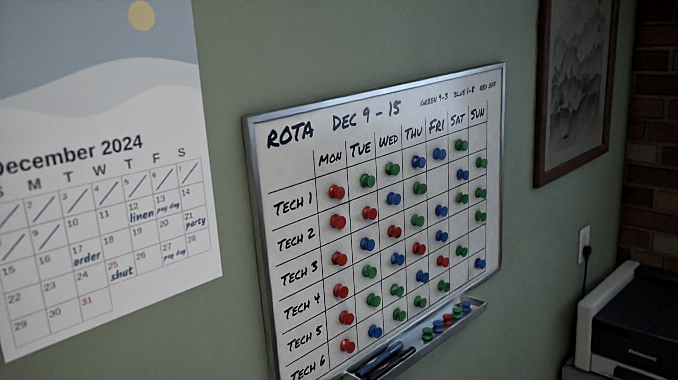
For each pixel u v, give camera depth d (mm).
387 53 1095
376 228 1136
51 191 704
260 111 907
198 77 820
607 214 2043
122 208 771
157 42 769
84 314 758
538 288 1738
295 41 935
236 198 901
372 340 1184
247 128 878
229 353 941
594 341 1823
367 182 1068
